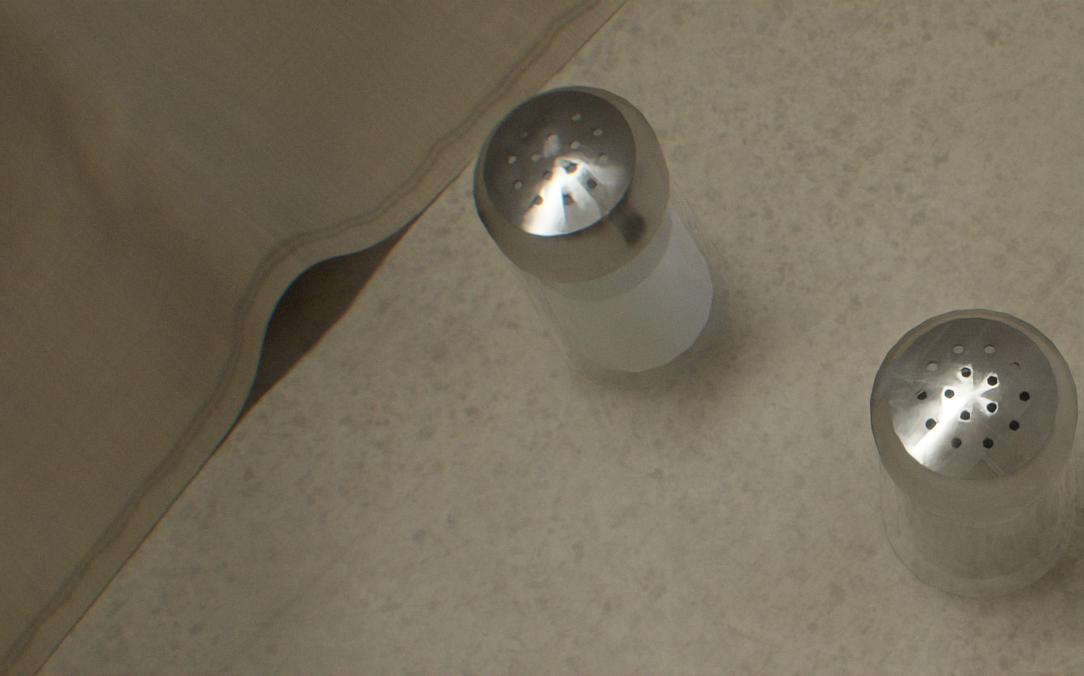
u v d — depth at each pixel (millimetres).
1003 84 454
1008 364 345
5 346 437
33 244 444
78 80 433
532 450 431
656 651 419
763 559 425
